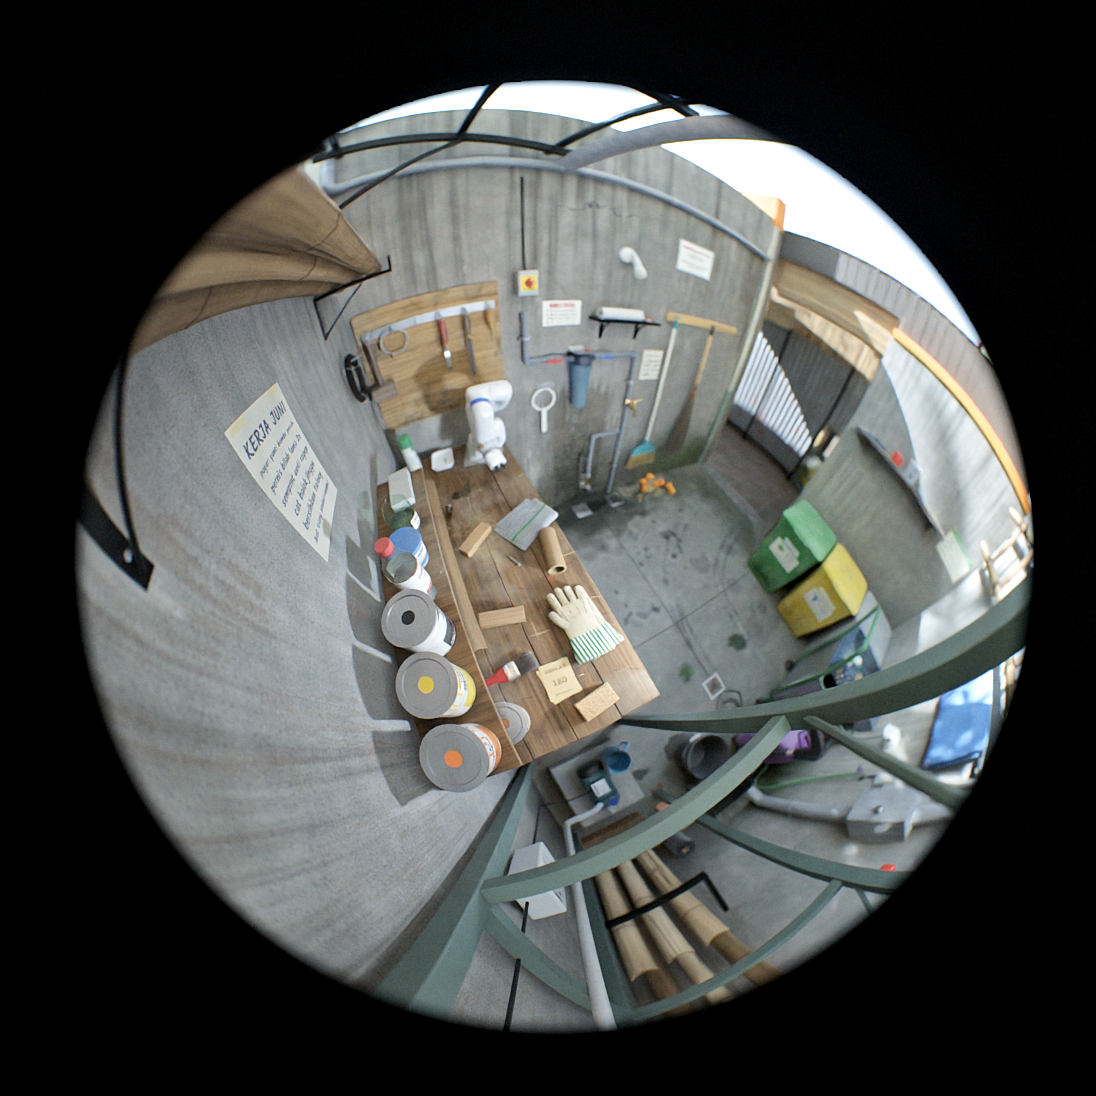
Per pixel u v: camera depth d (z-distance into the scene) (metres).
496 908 0.140
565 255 0.702
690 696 1.407
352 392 0.618
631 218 0.548
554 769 1.117
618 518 2.123
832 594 1.164
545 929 0.193
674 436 1.987
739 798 0.890
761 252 0.627
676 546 1.991
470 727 0.374
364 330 0.651
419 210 0.323
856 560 1.214
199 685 0.066
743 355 1.491
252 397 0.180
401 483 0.740
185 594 0.077
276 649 0.184
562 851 0.737
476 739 0.334
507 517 1.034
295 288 0.159
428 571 0.616
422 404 1.062
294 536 0.283
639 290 0.936
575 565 0.943
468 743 0.332
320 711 0.211
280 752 0.120
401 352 0.815
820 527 1.324
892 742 0.313
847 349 1.651
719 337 1.318
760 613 1.682
